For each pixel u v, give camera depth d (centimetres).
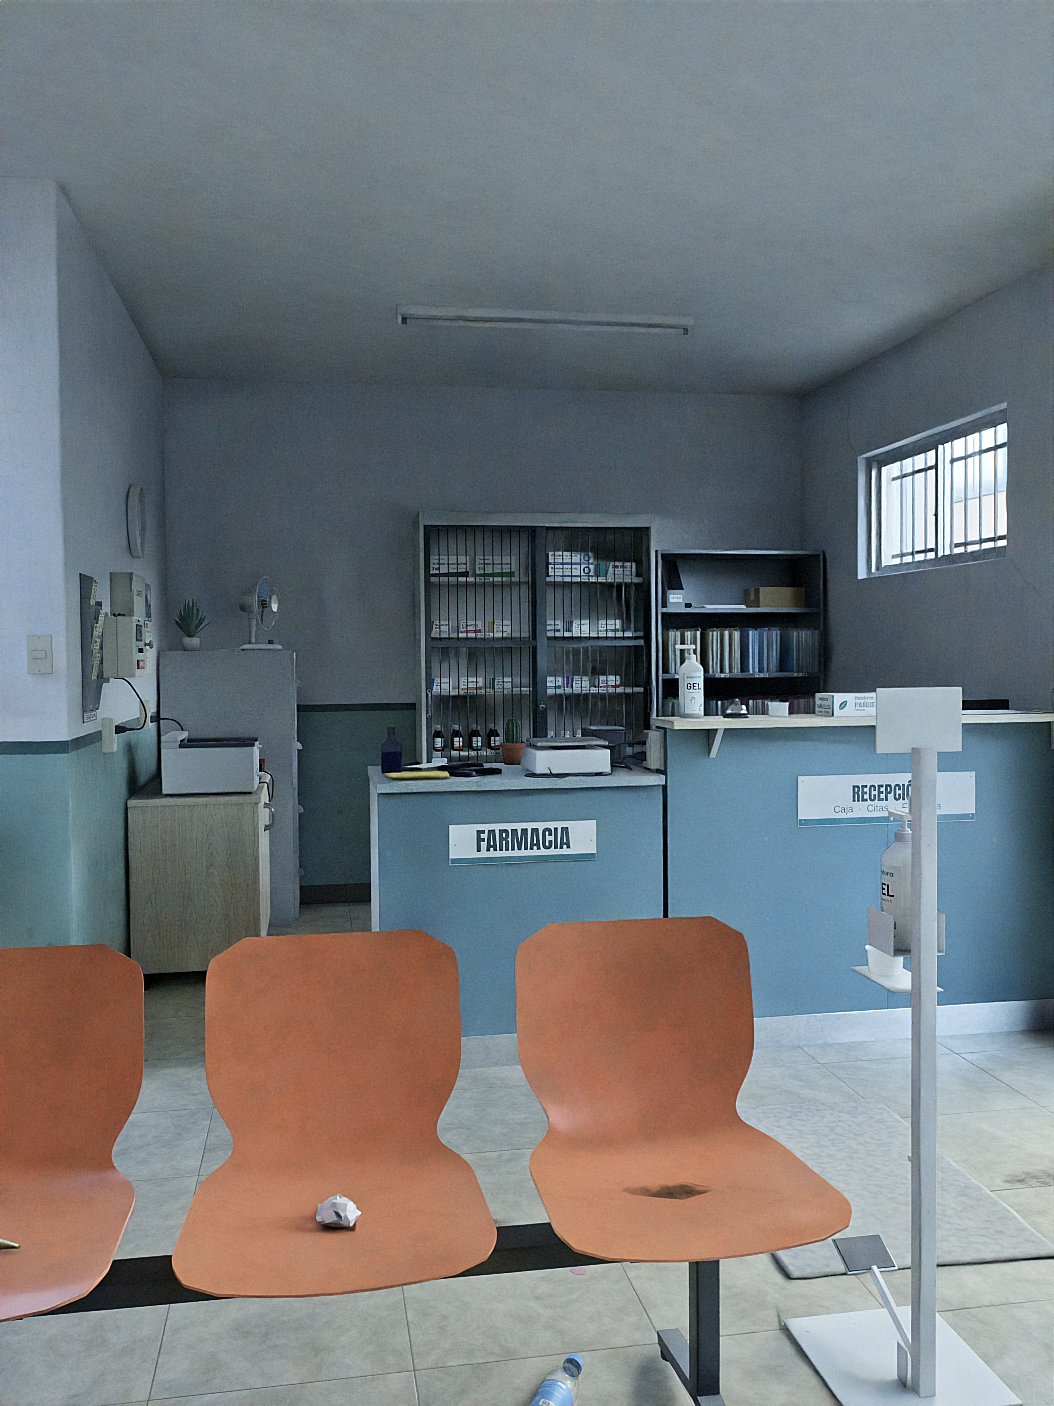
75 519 377.3
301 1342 225.6
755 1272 249.4
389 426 626.5
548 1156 201.8
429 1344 224.5
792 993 392.6
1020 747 403.9
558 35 275.8
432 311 486.6
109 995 201.8
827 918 393.9
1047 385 443.1
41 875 360.6
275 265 435.2
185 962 467.0
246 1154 199.1
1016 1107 338.3
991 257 434.3
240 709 569.4
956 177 360.7
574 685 620.9
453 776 383.1
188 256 424.5
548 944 214.5
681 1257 170.3
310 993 207.9
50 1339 227.4
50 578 358.4
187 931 466.8
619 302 485.1
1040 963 407.7
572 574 620.6
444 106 310.8
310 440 619.8
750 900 389.1
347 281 454.5
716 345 554.2
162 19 267.2
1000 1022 405.4
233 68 289.7
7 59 284.3
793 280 458.7
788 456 664.9
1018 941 406.0
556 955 214.7
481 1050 374.9
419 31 273.4
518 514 601.7
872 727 394.5
